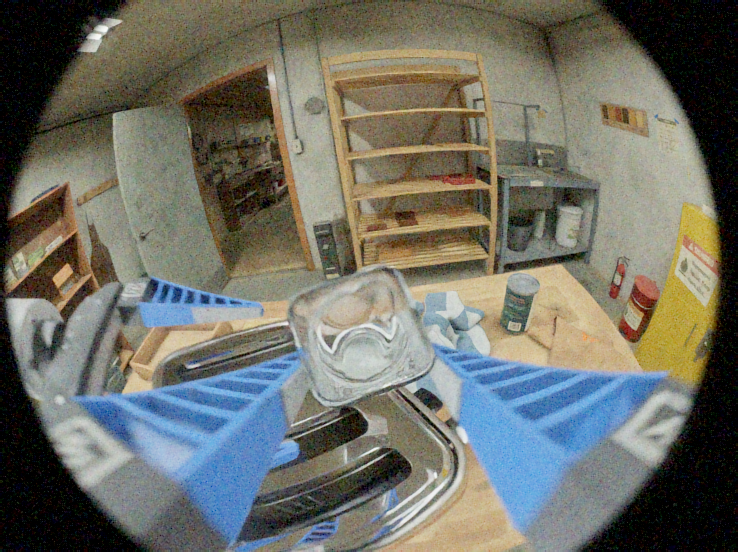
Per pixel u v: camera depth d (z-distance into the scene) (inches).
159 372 7.32
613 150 45.18
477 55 46.45
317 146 80.93
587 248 73.36
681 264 16.09
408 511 3.89
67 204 34.14
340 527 3.37
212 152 148.86
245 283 102.92
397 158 82.74
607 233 60.56
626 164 40.58
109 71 24.23
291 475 4.72
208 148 144.40
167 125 61.76
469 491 8.37
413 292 24.41
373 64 66.27
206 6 26.99
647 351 26.89
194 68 60.47
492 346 16.95
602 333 13.97
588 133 56.04
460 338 17.30
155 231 62.83
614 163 47.11
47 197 21.94
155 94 62.45
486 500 7.48
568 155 74.56
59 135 21.99
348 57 49.78
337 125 59.06
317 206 91.34
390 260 83.38
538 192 66.27
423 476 4.74
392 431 6.21
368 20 56.56
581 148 64.07
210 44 54.02
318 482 4.76
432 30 57.42
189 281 79.49
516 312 16.25
